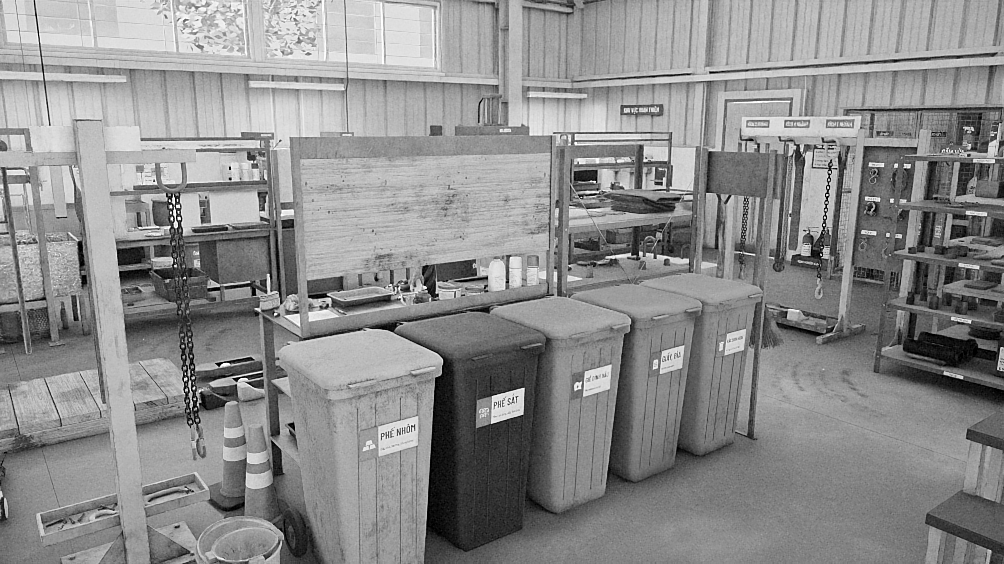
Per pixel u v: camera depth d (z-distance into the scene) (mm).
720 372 3860
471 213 3502
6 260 5699
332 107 10188
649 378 3509
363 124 10540
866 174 5841
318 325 3130
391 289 3832
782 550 3064
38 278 5849
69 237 6346
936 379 5146
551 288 3887
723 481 3657
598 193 9602
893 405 4663
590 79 12242
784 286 8109
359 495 2642
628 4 11494
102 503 2986
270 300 3520
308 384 2596
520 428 3062
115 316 2649
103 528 2827
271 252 6752
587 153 4537
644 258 4834
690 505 3424
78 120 2476
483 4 11364
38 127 2477
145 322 6527
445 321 3167
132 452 2766
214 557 2502
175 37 8780
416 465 2773
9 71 7437
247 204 6583
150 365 4939
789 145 9416
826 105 9131
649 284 3969
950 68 7965
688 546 3090
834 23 8921
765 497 3501
